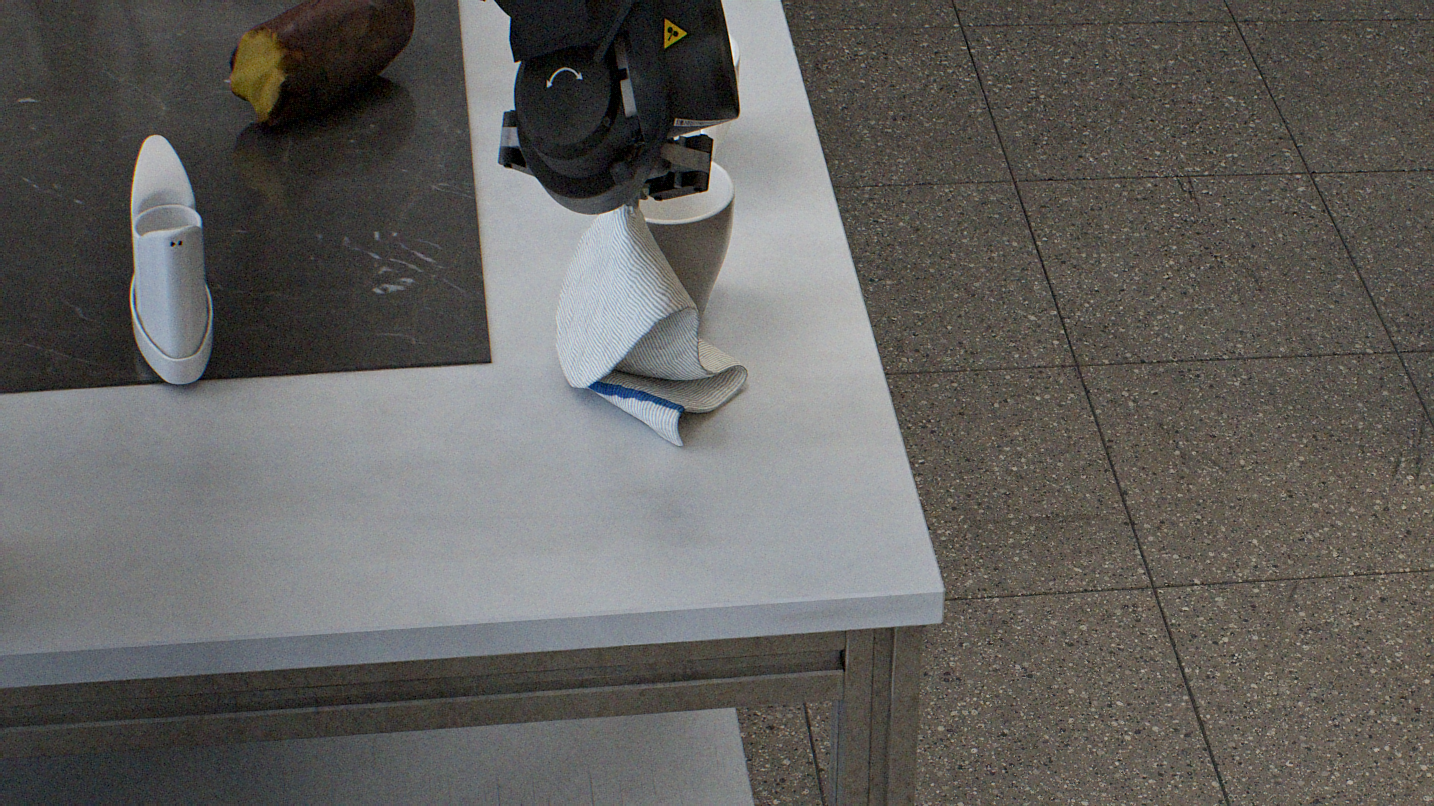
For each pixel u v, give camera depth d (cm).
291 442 183.5
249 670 169.6
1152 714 320.5
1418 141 424.0
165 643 167.5
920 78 423.2
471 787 260.1
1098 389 367.1
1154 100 425.1
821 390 193.8
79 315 191.4
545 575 176.0
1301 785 314.0
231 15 224.7
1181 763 314.8
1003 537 341.9
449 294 197.6
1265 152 416.8
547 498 181.9
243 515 177.3
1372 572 344.1
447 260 200.8
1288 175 412.5
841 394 193.7
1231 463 357.9
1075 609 333.1
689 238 192.5
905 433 355.7
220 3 226.0
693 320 187.0
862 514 184.0
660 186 179.4
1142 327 378.9
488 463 184.0
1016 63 429.5
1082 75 428.7
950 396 362.7
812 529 182.3
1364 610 338.4
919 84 421.8
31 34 219.8
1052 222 396.4
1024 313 378.6
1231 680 326.3
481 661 174.4
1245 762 316.0
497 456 184.6
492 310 197.1
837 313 201.0
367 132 212.9
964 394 363.3
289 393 187.5
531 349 194.1
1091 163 409.5
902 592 178.6
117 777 255.5
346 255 200.1
